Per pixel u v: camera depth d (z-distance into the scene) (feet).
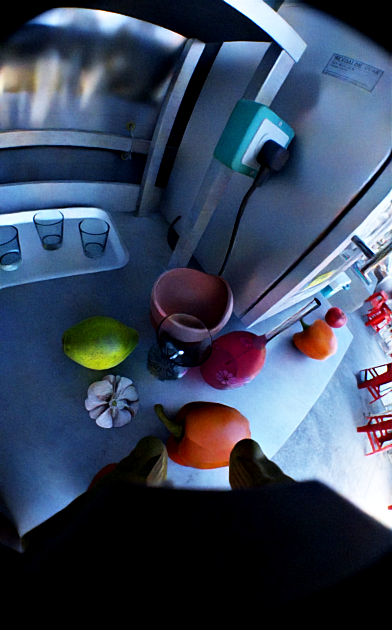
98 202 1.234
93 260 0.994
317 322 1.123
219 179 0.715
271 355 1.089
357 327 8.613
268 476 0.221
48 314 0.735
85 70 0.630
